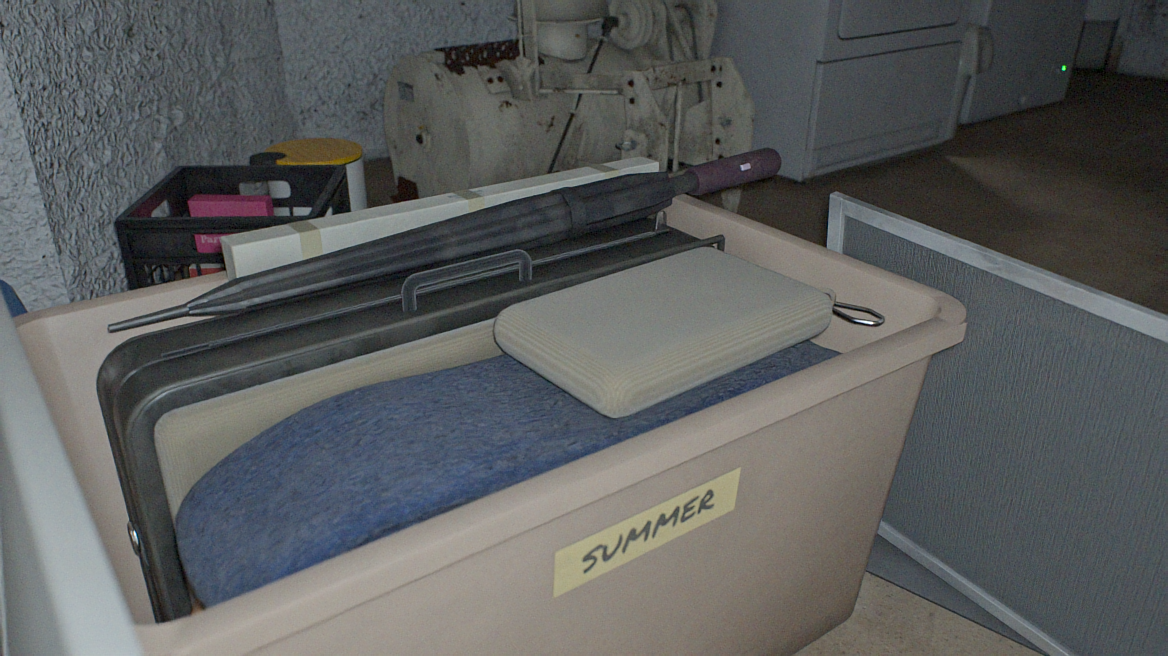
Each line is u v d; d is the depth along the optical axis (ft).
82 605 1.158
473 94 7.260
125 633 1.124
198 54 6.927
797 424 2.741
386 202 8.233
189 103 6.814
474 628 2.241
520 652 2.396
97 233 5.652
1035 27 11.126
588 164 7.727
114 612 1.155
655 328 2.656
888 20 8.493
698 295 2.874
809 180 8.631
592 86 7.414
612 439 2.509
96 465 3.138
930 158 9.759
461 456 2.340
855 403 2.896
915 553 3.847
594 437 2.510
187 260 5.128
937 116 9.581
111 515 3.221
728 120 7.663
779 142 8.746
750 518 2.811
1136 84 13.492
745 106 7.532
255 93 7.909
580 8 7.709
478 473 2.301
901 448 3.236
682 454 2.335
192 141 6.890
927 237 3.181
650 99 6.921
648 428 2.572
